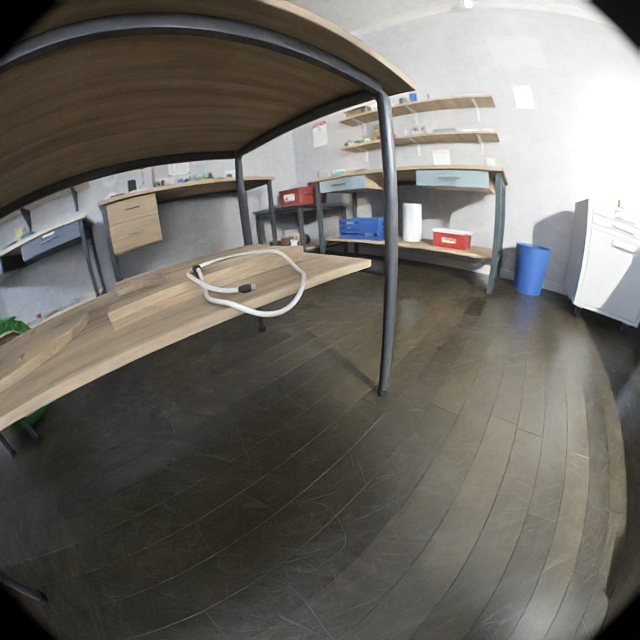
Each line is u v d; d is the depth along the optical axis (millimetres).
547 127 788
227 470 431
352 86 320
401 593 190
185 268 446
